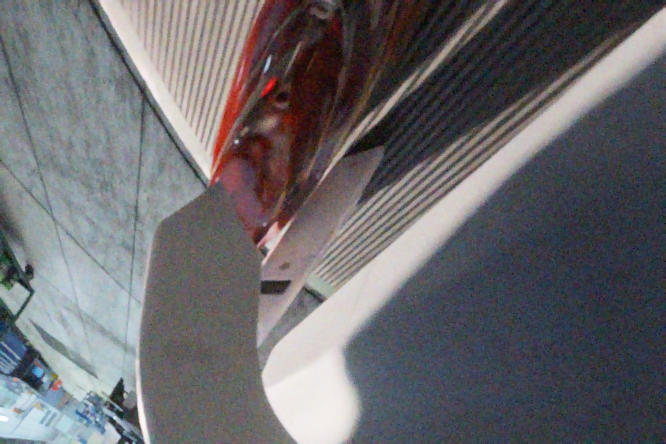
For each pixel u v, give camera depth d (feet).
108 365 8.870
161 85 0.611
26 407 19.526
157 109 2.560
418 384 0.171
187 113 0.602
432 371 0.165
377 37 0.372
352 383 0.205
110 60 2.581
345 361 0.208
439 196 0.546
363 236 0.606
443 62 0.472
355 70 0.383
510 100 0.479
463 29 0.457
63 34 2.698
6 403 16.397
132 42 0.605
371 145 0.528
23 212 4.639
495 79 0.472
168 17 0.554
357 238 0.611
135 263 3.858
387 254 0.207
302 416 0.257
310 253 0.488
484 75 0.471
